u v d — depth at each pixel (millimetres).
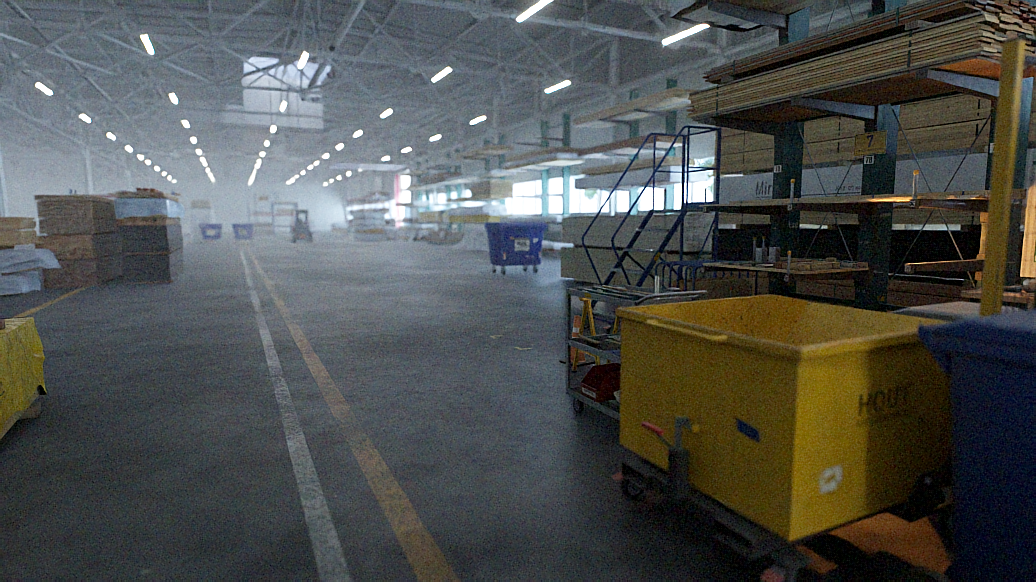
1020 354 1683
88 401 4575
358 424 4011
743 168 8594
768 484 2099
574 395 4147
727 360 2242
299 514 2784
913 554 2416
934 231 6404
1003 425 1764
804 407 1996
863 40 4428
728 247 8969
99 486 3096
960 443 1879
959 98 6004
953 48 3804
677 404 2515
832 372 2041
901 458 2275
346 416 4177
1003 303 3640
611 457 3424
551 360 5797
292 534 2607
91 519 2752
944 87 4135
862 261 5450
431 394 4692
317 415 4204
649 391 2684
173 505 2882
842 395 2078
